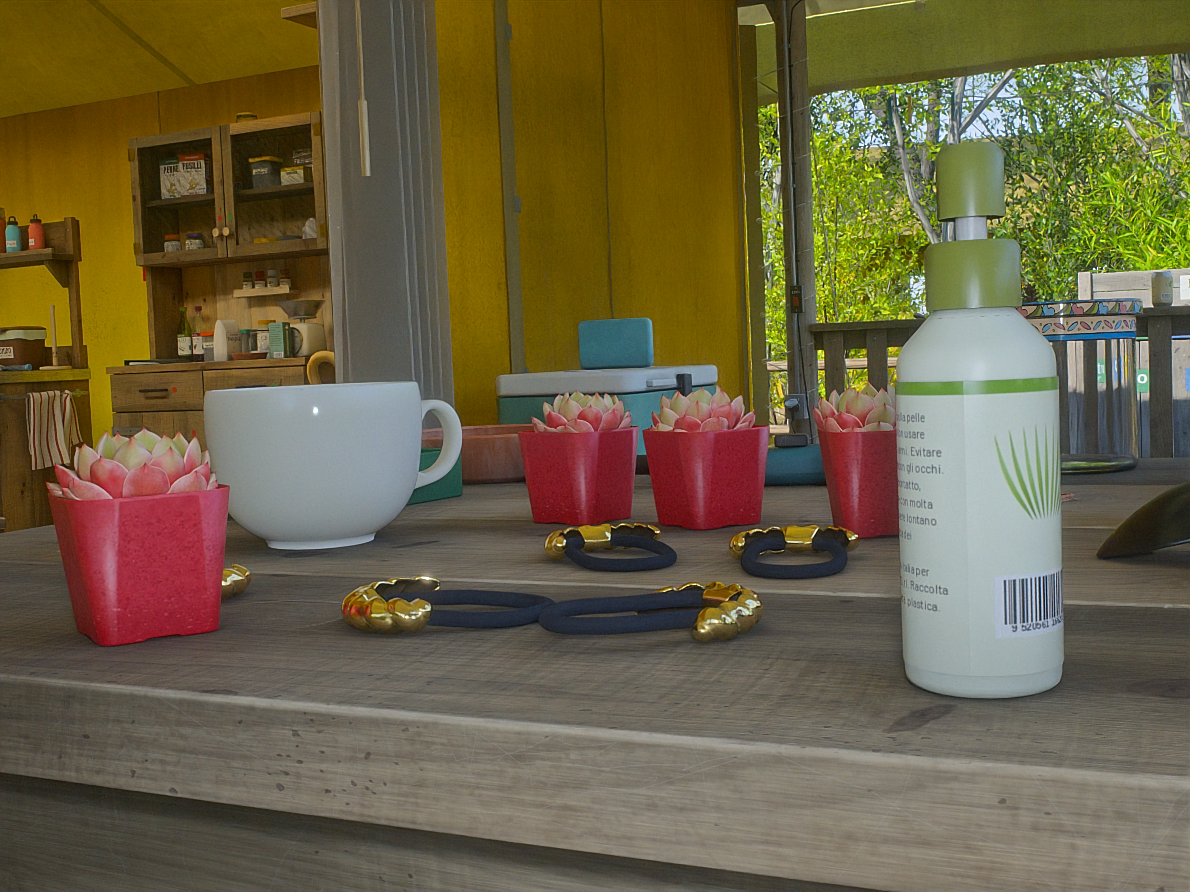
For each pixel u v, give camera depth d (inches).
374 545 26.86
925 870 11.70
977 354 13.09
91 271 247.71
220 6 210.03
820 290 337.28
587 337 120.03
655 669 15.33
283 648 17.34
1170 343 175.12
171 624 18.24
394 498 26.76
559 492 28.66
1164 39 186.92
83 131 246.18
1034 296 183.19
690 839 12.63
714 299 182.49
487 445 38.77
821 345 195.82
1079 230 333.37
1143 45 188.22
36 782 19.99
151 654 17.30
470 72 126.04
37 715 16.22
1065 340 34.13
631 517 29.65
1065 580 19.74
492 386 128.96
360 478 25.94
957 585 13.29
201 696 15.11
